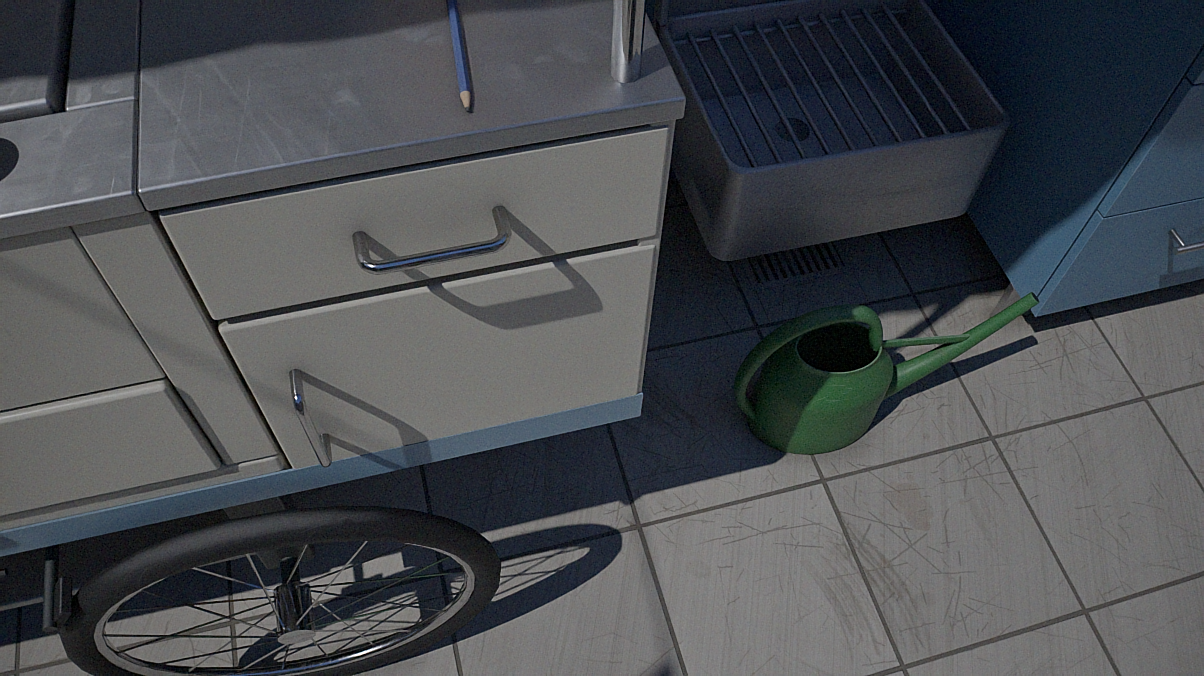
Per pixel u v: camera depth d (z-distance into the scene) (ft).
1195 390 5.301
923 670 4.382
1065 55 4.452
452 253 2.136
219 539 2.928
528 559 4.630
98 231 1.955
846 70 5.570
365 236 2.163
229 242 2.078
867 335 4.718
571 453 4.960
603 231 2.399
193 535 2.940
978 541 4.749
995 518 4.823
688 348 5.351
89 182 1.893
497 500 4.797
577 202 2.282
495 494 4.815
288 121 2.006
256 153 1.950
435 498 4.791
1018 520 4.820
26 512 2.758
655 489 4.859
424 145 1.993
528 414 3.059
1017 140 4.950
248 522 2.964
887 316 5.523
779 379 4.630
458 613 4.017
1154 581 4.651
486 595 3.851
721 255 4.820
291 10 2.215
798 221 4.726
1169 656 4.439
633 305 2.708
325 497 4.774
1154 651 4.451
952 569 4.662
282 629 3.521
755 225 4.658
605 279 2.569
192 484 2.876
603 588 4.561
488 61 2.131
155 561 2.924
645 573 4.610
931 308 5.565
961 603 4.565
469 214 2.215
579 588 4.557
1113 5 4.081
